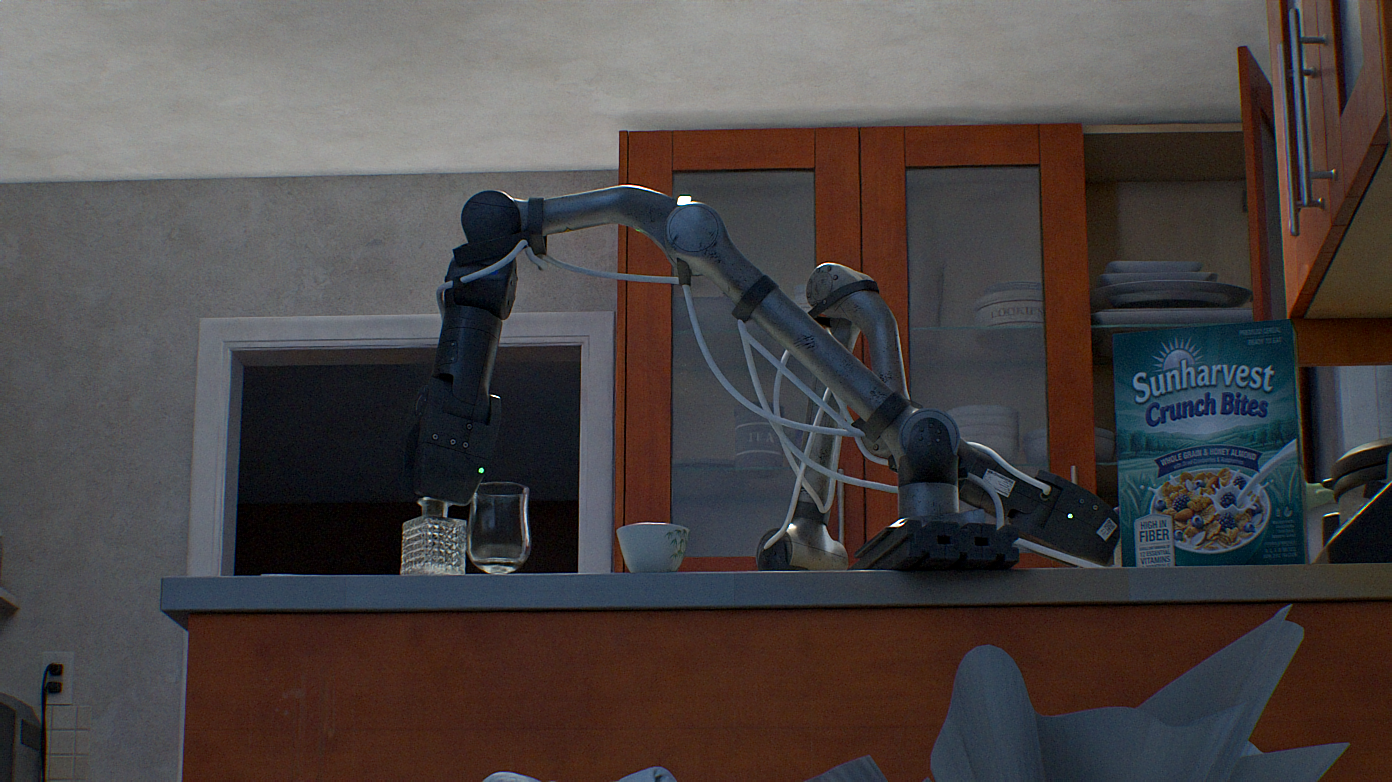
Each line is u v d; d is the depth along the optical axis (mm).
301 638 2928
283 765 2893
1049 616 2885
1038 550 2993
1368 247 3312
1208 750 454
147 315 6040
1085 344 5549
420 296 6013
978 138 5681
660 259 5653
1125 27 5290
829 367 3023
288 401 7906
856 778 493
